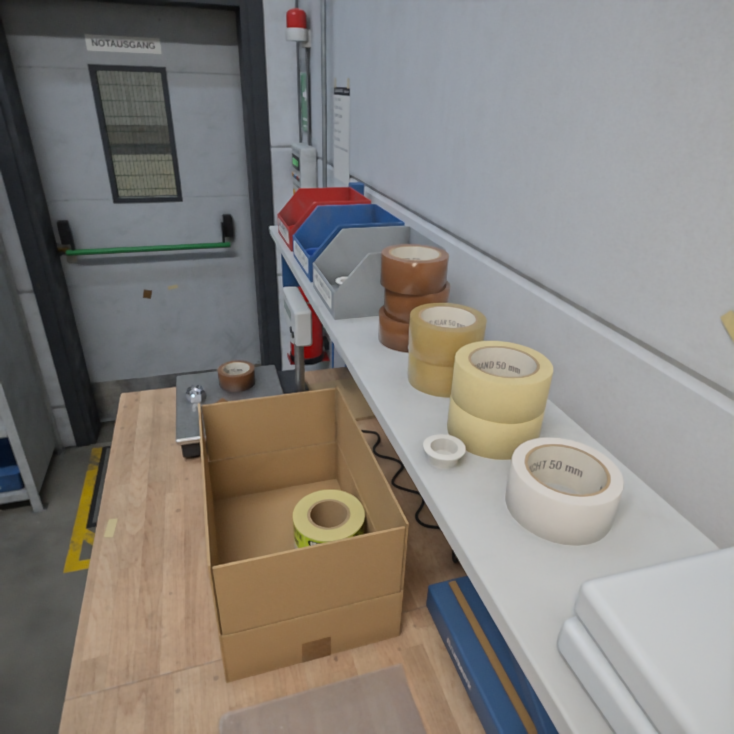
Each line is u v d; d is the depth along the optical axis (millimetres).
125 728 816
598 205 704
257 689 874
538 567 483
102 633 954
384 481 931
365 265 939
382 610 918
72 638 1906
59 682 1767
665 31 579
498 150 916
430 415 699
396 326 845
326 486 1312
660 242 617
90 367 2919
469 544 504
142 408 1602
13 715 1672
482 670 850
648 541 514
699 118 552
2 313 2289
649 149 616
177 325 2959
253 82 2356
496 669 848
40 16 2203
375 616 919
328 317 980
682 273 593
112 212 2609
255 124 2434
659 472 657
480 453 622
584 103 708
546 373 600
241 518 1208
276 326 2912
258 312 2998
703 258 566
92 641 940
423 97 1177
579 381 782
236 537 1157
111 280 2749
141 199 2619
